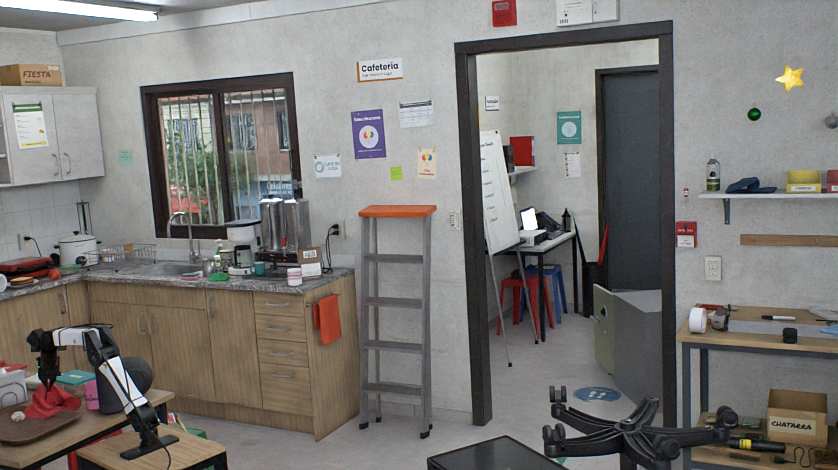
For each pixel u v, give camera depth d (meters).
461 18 4.248
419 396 4.413
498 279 6.766
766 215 3.710
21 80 5.099
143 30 5.233
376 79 4.538
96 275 5.069
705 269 3.834
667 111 3.826
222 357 4.704
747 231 3.759
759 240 3.726
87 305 5.200
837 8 3.449
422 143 4.470
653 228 6.710
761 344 3.221
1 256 5.270
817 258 3.639
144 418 2.733
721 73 3.703
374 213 4.516
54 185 5.623
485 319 4.553
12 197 5.334
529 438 4.361
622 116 6.683
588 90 6.689
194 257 5.252
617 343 4.999
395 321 4.738
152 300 4.897
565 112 6.807
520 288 7.254
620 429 2.339
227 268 4.891
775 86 3.608
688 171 3.839
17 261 5.051
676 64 3.787
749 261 3.776
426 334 4.419
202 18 4.994
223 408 4.854
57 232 5.651
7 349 4.696
